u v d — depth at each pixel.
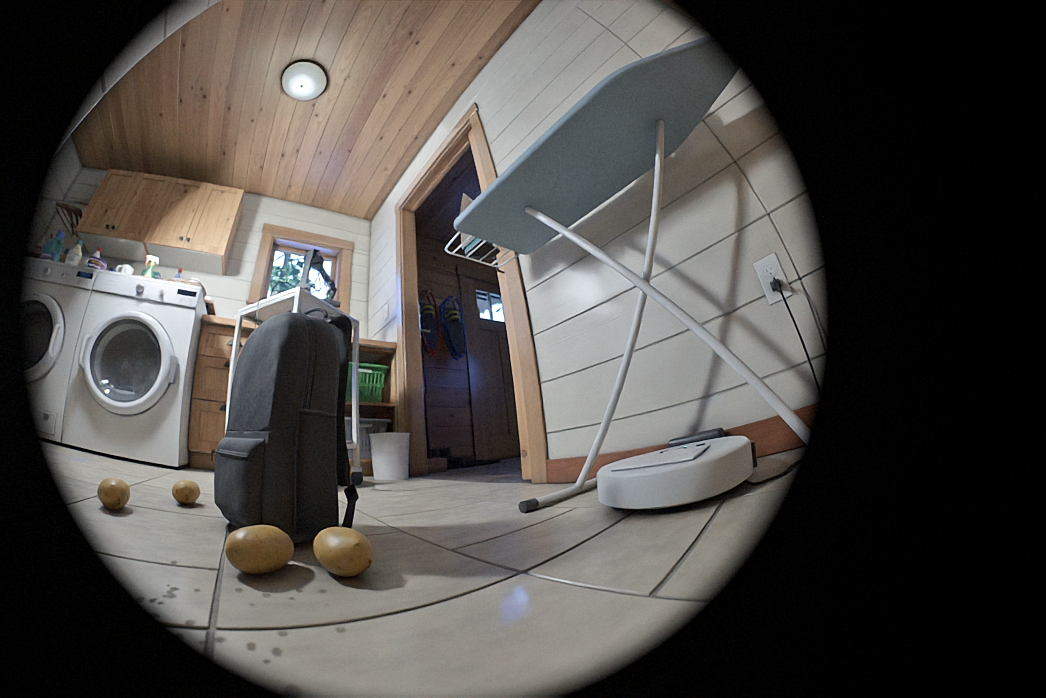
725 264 0.604
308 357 0.536
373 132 2.323
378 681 0.120
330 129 2.246
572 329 1.061
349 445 1.440
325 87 1.867
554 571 0.282
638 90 0.550
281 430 0.465
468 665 0.136
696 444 0.514
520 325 1.272
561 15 1.157
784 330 0.448
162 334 1.312
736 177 0.561
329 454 0.503
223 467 0.474
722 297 0.608
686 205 0.711
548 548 0.366
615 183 0.861
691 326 0.500
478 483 1.287
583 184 0.878
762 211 0.502
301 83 1.744
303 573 0.307
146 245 1.861
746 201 0.542
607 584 0.216
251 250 2.601
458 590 0.270
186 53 1.344
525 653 0.140
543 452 1.053
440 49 1.676
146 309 1.334
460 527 0.561
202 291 1.682
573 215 1.019
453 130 2.010
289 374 0.502
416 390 2.116
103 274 1.223
